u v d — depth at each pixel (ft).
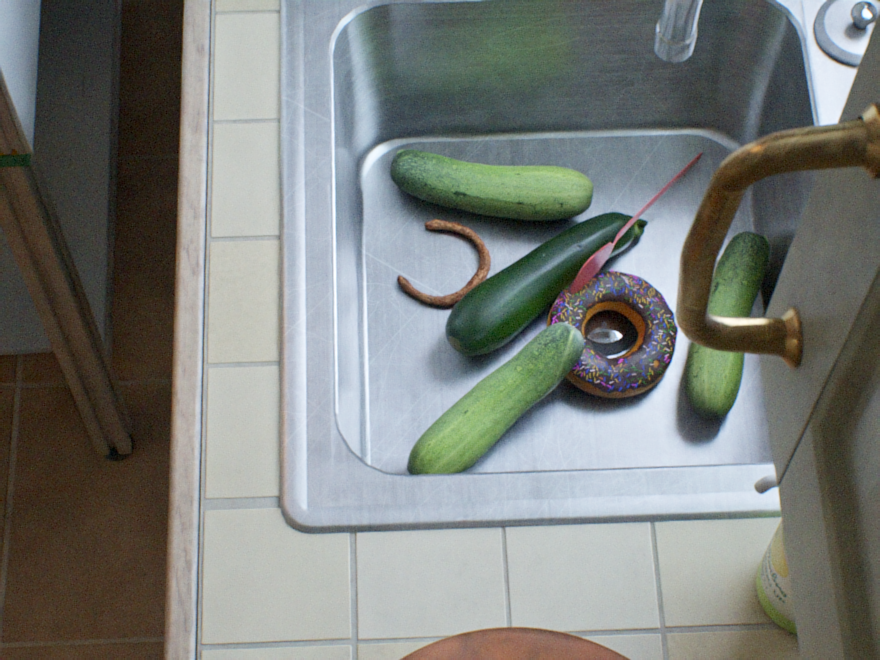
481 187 4.749
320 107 4.333
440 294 4.742
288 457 3.908
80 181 6.832
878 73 1.579
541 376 4.430
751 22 4.590
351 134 4.769
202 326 4.074
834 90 4.372
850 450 1.819
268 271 4.135
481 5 4.512
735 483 3.897
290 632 3.742
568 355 4.429
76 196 6.802
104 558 6.944
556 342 4.424
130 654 6.770
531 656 3.646
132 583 6.899
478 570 3.808
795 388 1.949
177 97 7.928
